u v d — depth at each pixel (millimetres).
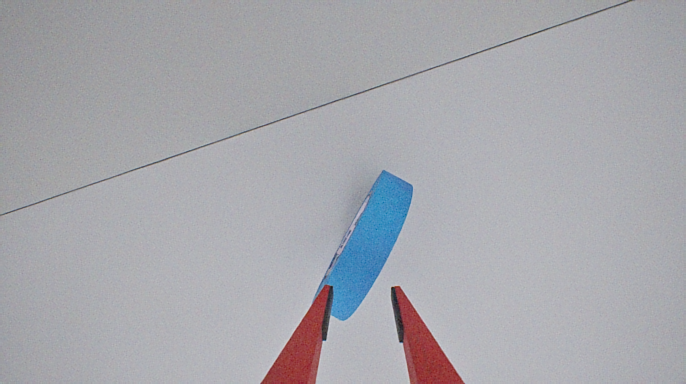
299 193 271
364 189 263
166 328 308
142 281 304
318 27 125
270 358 298
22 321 331
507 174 246
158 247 297
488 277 260
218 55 124
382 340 280
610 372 257
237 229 283
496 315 263
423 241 263
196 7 92
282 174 271
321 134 261
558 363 262
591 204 241
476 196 252
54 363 333
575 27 226
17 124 132
